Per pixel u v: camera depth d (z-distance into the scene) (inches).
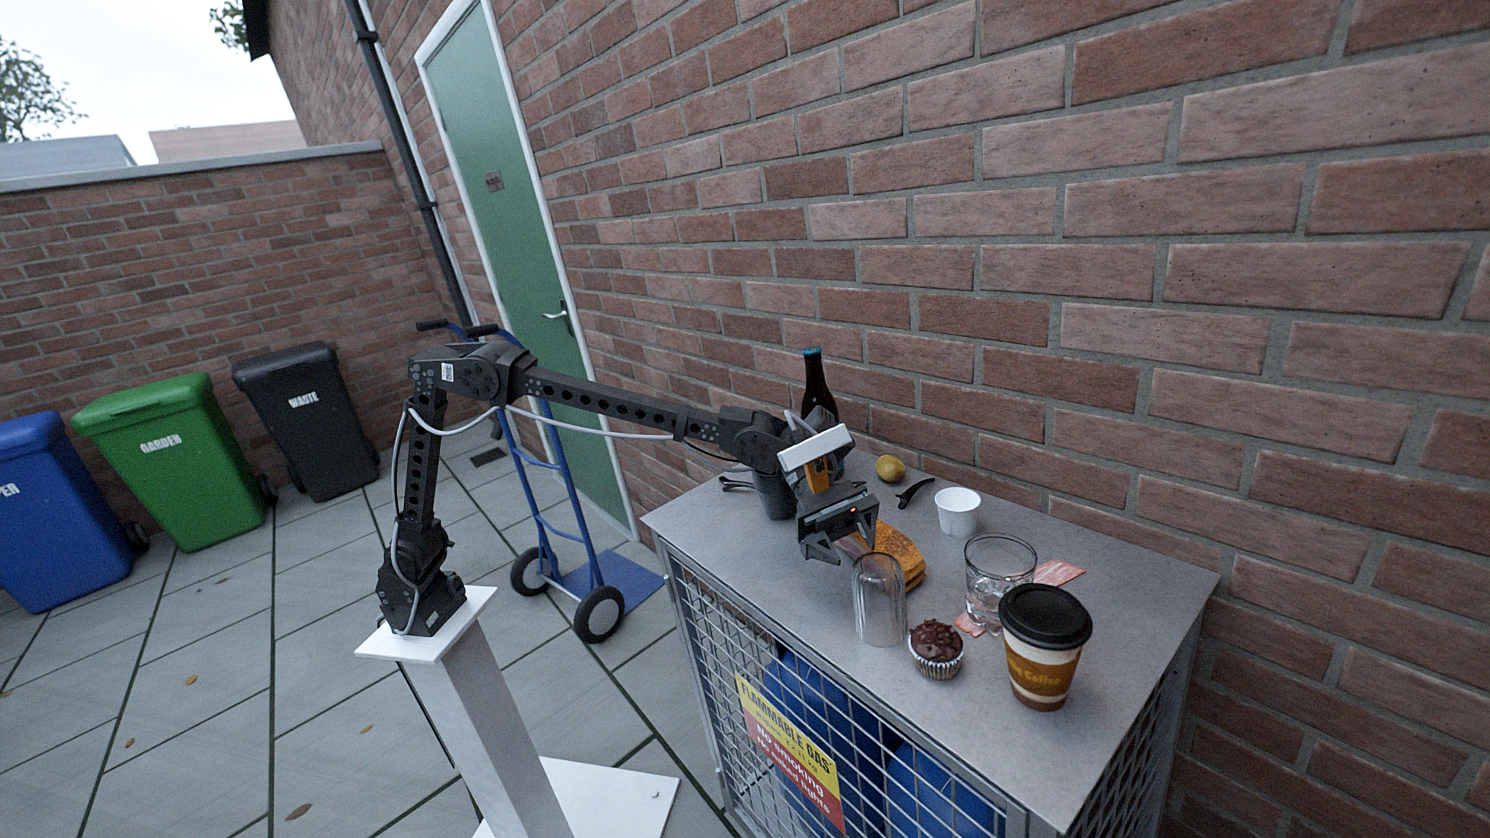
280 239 136.87
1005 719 23.25
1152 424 28.39
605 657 75.55
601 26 52.29
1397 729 25.12
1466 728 23.25
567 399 32.38
